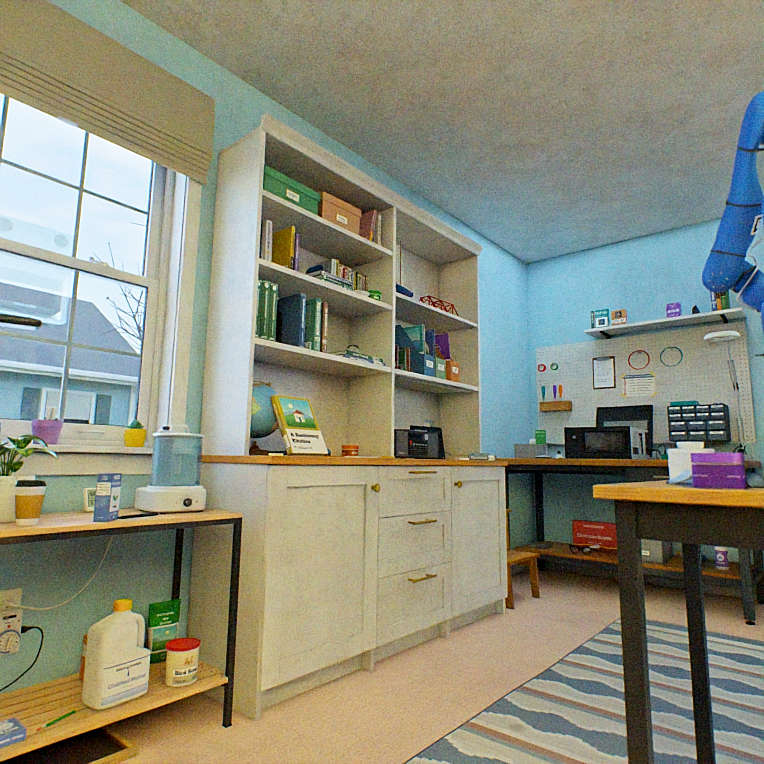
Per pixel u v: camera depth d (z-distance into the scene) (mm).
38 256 1774
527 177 3147
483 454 2892
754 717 1703
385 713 1701
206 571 1902
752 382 3384
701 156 2906
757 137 1020
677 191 3281
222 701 1753
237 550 1678
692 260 3695
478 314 3184
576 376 4090
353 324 2713
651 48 2158
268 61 2261
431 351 2896
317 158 2244
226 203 2131
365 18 2033
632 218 3650
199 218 2128
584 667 2099
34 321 1450
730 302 3517
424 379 2714
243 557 1778
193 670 1573
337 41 2147
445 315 2931
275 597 1717
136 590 1829
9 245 1713
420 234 2953
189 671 1561
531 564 3211
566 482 4060
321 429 2515
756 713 1731
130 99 1914
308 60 2252
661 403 3684
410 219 2772
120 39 1961
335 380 2615
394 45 2163
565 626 2640
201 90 2207
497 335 3998
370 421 2556
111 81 1867
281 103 2527
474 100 2485
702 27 2051
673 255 3778
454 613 2468
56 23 1745
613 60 2225
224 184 2160
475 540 2677
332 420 2575
